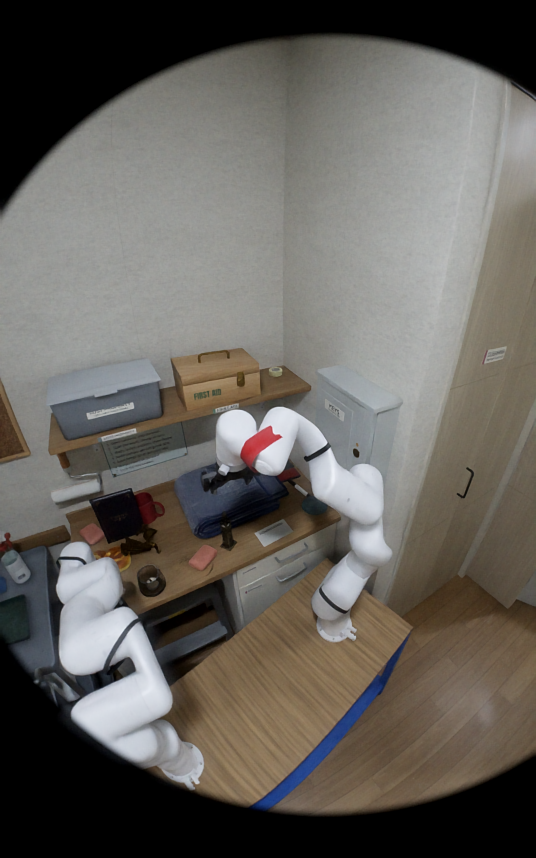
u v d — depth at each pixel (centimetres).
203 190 98.2
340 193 89.9
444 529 154.3
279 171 107.8
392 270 82.5
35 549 114.1
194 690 94.5
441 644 173.9
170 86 77.7
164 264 102.5
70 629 49.8
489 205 67.4
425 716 143.2
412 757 127.8
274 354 141.5
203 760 77.7
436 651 170.6
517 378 123.8
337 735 124.7
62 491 111.2
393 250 80.5
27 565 109.7
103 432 95.2
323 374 101.9
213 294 116.0
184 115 84.5
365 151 78.3
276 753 82.1
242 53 81.6
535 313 109.1
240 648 107.2
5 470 100.2
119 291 98.6
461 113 56.1
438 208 67.2
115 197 86.0
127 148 81.2
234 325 125.7
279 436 63.0
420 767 123.9
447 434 111.4
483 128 57.5
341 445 103.6
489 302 90.2
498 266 85.1
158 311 108.2
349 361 106.6
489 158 62.0
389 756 128.4
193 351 121.4
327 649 109.2
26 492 107.6
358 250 90.4
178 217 98.1
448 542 167.4
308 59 82.9
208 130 90.2
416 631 180.1
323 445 70.3
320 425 111.3
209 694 94.0
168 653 140.0
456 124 57.8
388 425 93.2
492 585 196.4
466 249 70.8
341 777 120.5
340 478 68.3
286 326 135.2
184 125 86.0
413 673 160.7
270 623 115.6
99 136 75.3
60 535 120.3
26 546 113.5
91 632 49.4
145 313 106.1
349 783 118.3
